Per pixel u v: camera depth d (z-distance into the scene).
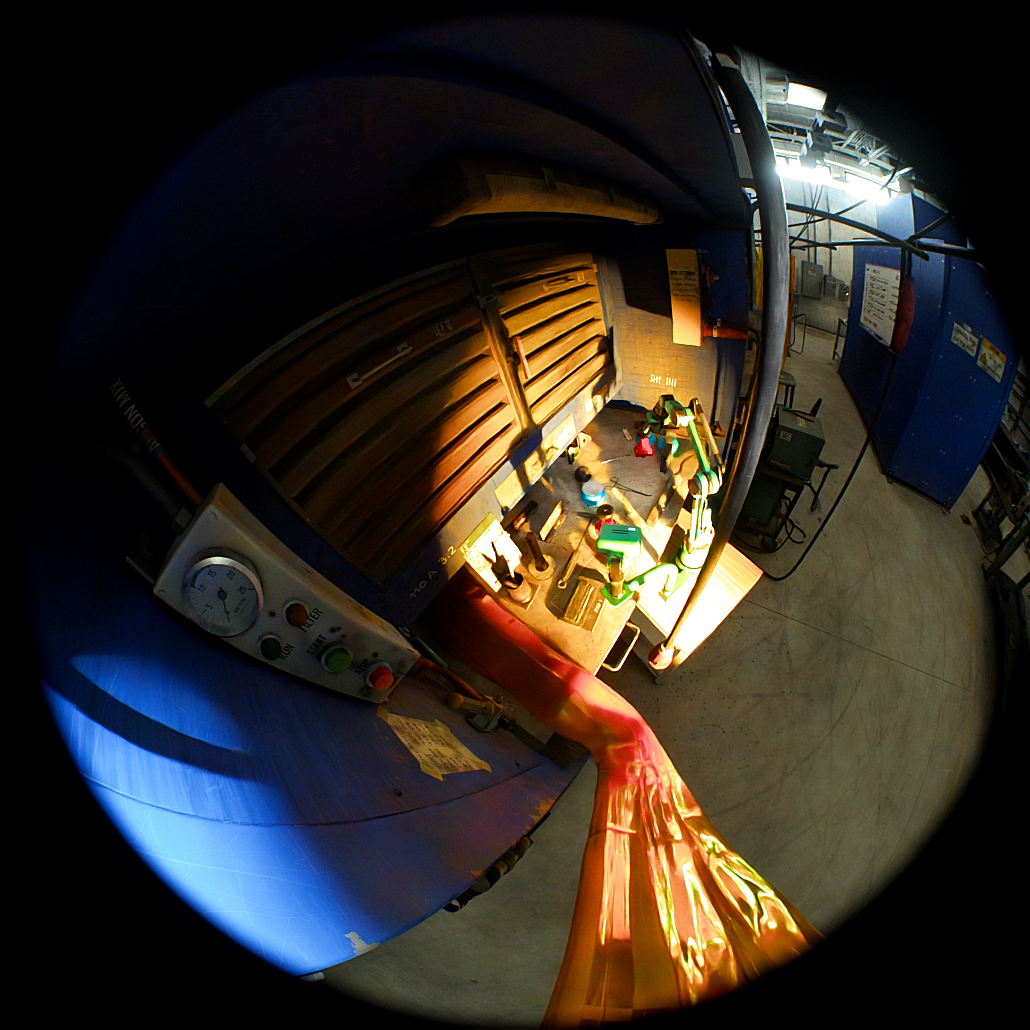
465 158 0.111
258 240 0.092
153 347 0.079
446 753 0.278
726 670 1.207
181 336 0.113
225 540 0.119
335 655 0.198
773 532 1.463
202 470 0.251
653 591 0.935
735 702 1.077
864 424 1.885
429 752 0.253
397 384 0.504
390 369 0.482
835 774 0.520
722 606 0.819
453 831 0.131
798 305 4.102
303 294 0.280
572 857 0.752
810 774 0.613
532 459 0.902
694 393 1.079
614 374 1.168
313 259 0.197
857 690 0.751
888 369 1.196
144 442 0.089
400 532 0.646
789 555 1.468
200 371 0.200
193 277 0.063
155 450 0.102
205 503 0.118
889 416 1.306
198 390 0.208
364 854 0.065
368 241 0.235
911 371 0.800
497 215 0.348
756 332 0.656
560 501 0.998
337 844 0.060
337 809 0.089
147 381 0.096
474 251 0.472
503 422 0.779
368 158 0.073
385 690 0.269
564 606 0.800
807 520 1.561
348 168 0.074
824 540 1.414
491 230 0.470
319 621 0.191
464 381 0.629
